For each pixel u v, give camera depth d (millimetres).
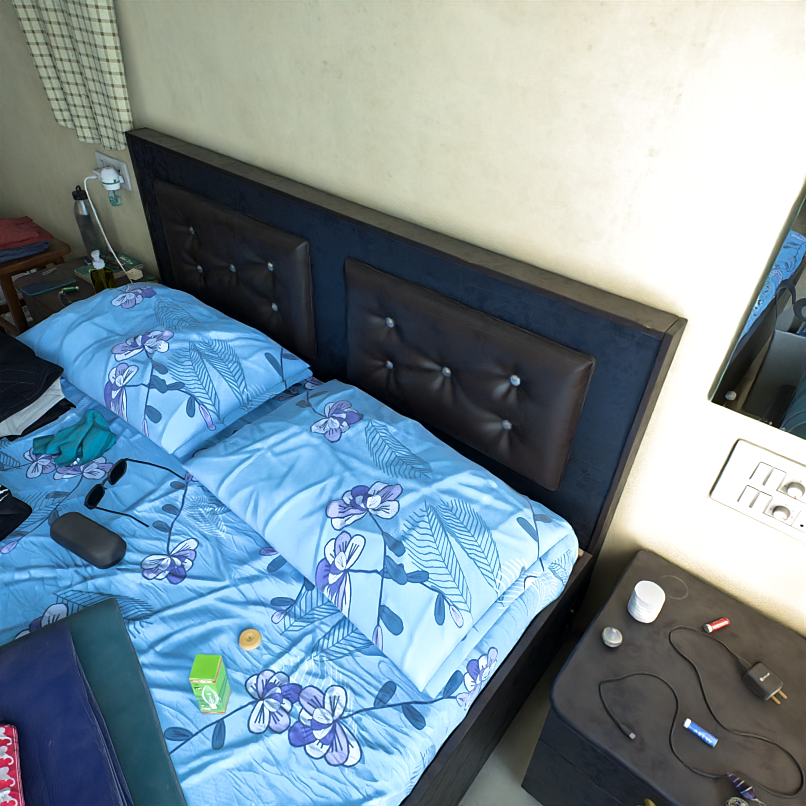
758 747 1012
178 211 1717
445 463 1210
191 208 1668
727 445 1107
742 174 894
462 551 1076
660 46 885
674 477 1210
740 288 968
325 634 1068
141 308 1632
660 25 874
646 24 884
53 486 1318
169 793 859
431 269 1259
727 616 1197
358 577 1043
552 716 1093
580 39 947
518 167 1111
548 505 1367
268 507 1167
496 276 1152
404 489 1141
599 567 1466
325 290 1516
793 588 1161
